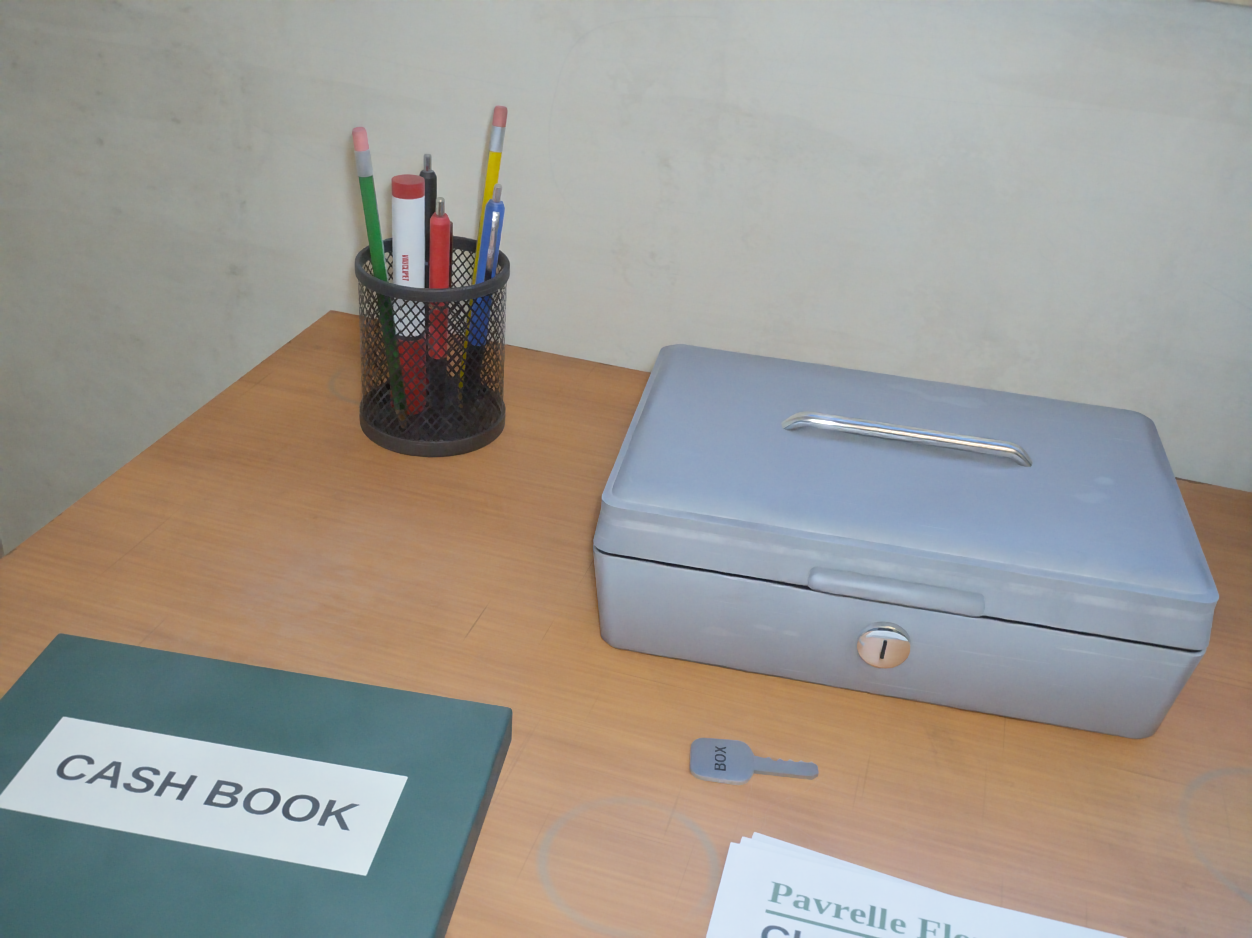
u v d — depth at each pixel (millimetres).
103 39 819
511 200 789
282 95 801
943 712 537
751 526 509
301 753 463
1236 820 493
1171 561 499
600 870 449
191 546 602
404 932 398
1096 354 726
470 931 422
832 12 682
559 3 723
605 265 791
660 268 781
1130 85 655
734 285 772
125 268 900
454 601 580
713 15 701
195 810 435
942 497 529
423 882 416
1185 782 510
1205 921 447
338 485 659
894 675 533
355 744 469
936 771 505
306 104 799
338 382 759
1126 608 493
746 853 454
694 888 445
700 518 512
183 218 866
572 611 580
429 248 697
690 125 734
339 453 687
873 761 508
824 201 732
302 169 821
